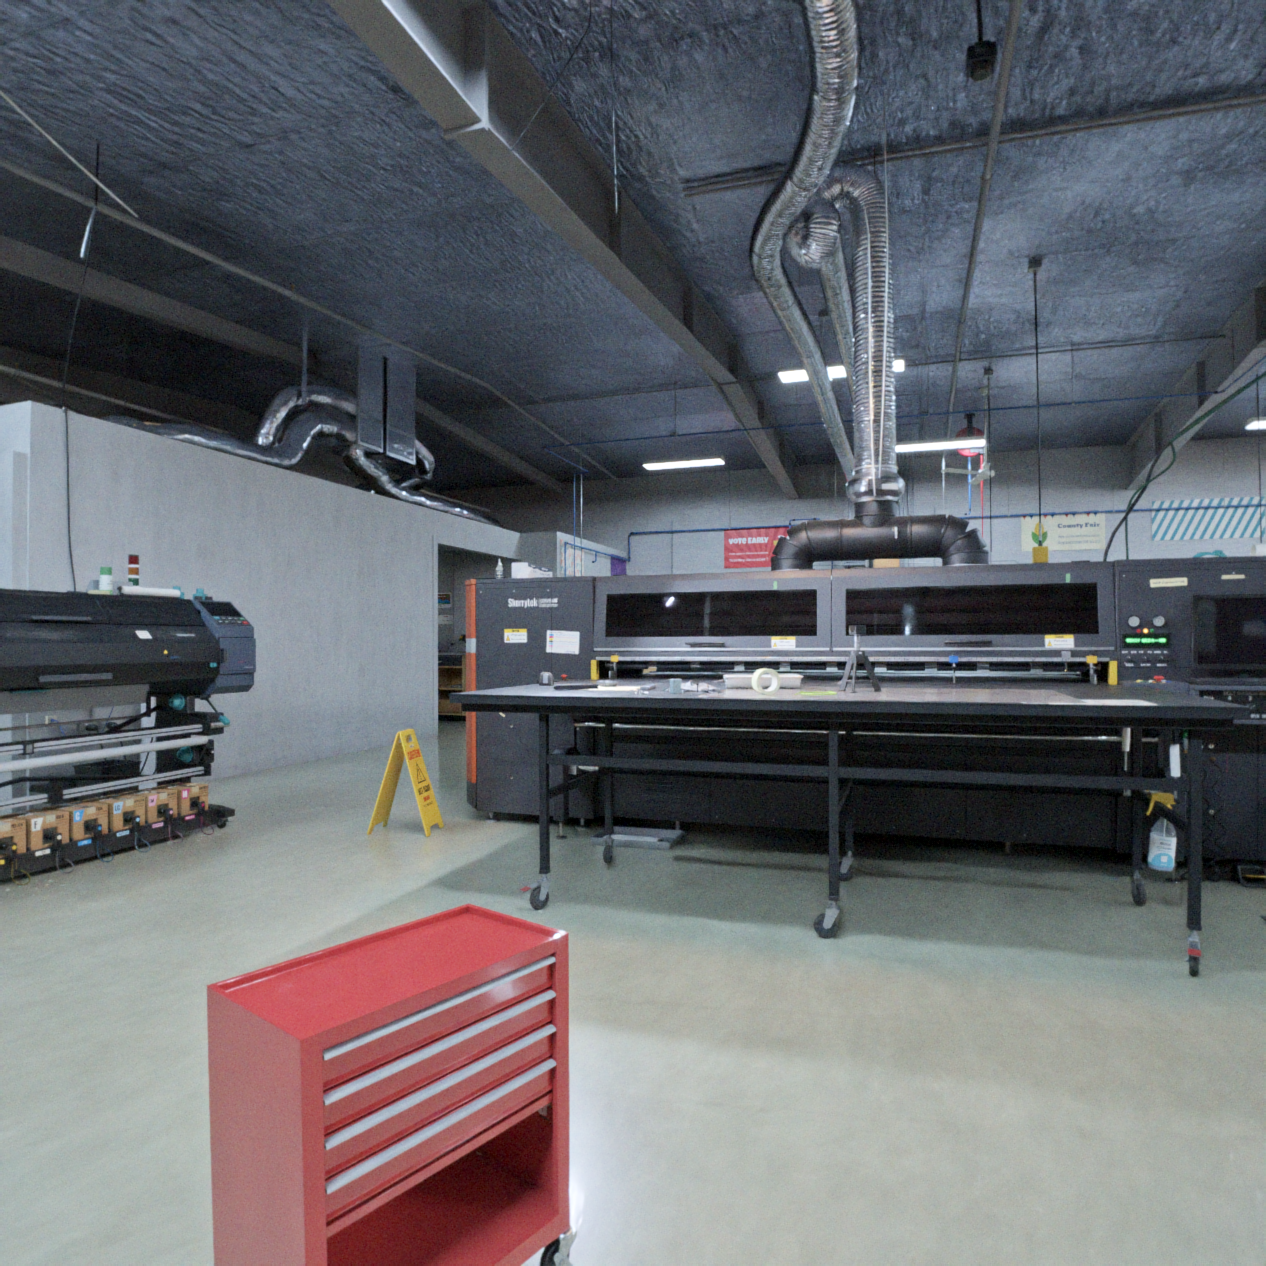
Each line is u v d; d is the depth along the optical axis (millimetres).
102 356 8916
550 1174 1495
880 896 3649
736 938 3144
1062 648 4143
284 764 7642
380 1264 1315
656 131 4877
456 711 12057
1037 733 4089
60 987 2658
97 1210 1592
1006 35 3778
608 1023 2439
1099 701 2869
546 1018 1438
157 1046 2274
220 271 6748
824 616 4545
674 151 5108
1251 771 3876
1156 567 4014
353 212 5799
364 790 6350
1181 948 2967
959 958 2917
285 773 7179
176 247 6251
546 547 12155
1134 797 3481
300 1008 1187
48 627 4113
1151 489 12360
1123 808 4053
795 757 4606
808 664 4575
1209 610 3825
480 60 3731
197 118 4570
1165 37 4034
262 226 5961
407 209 5784
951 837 4340
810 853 4409
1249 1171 1690
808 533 4914
